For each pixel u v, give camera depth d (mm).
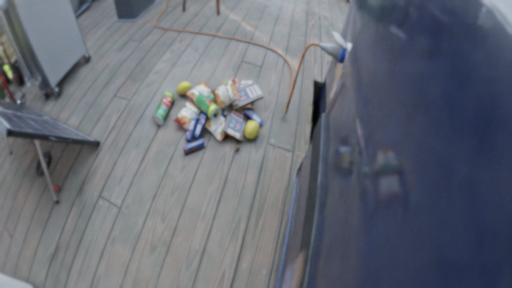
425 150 169
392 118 256
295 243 674
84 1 2023
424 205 155
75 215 842
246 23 1707
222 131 1080
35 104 1195
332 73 1066
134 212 889
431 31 156
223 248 847
